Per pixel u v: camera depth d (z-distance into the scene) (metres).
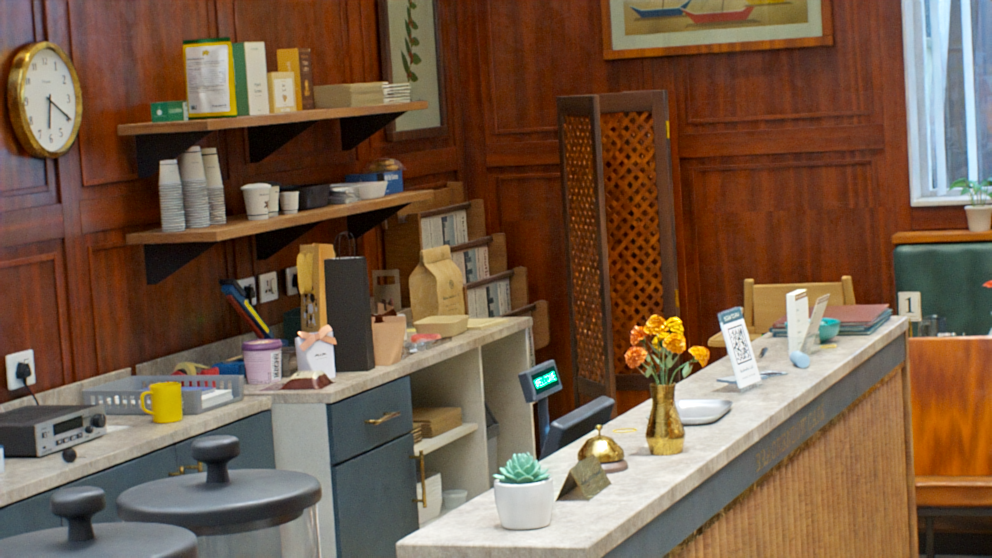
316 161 7.175
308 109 6.700
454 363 6.914
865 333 4.884
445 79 8.238
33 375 5.540
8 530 4.644
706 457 3.507
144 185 6.124
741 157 8.016
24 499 4.720
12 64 5.501
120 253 5.993
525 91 8.284
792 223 7.976
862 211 7.880
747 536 3.756
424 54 8.000
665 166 7.716
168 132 5.917
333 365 6.103
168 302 6.234
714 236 8.085
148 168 6.058
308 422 5.840
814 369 4.407
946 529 7.342
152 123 5.930
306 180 7.077
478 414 6.904
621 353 7.858
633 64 8.122
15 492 4.668
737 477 3.682
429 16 8.056
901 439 5.145
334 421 5.826
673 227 7.748
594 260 7.613
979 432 6.165
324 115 6.557
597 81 8.179
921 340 6.235
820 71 7.878
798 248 7.978
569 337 8.331
